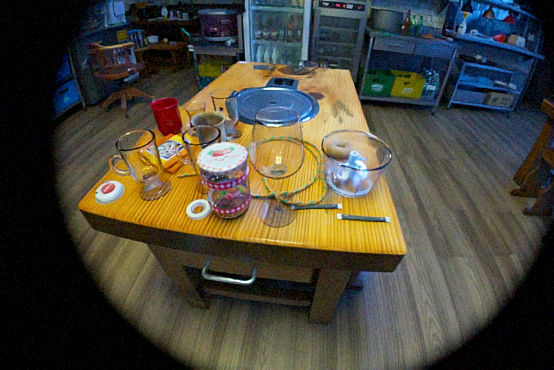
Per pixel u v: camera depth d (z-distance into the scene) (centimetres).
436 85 255.9
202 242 42.7
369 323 86.5
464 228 129.9
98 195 43.4
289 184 53.7
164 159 54.7
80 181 135.4
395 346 78.5
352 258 42.2
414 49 227.6
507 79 287.5
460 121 259.3
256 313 87.3
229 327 81.5
